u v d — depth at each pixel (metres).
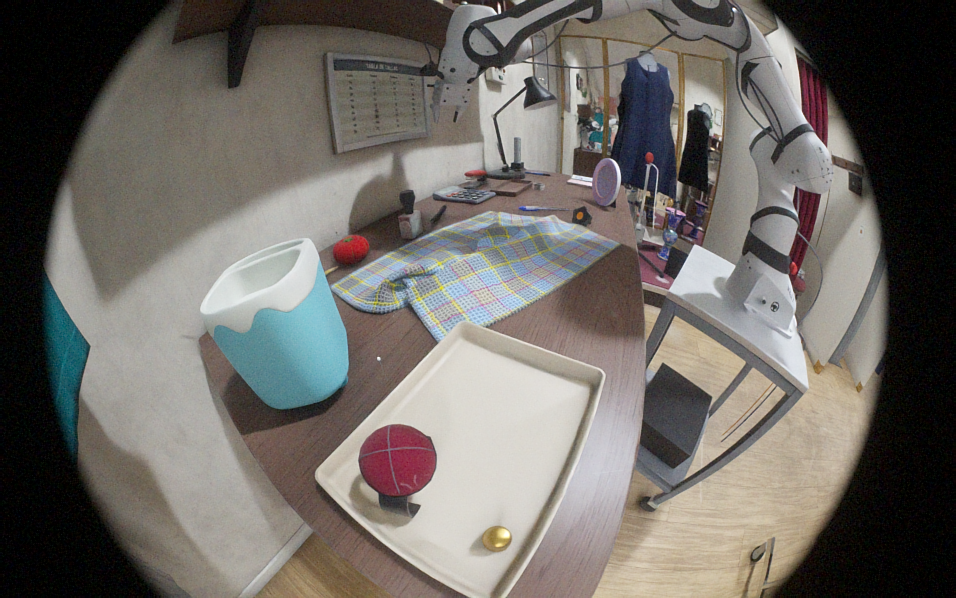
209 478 0.287
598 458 0.162
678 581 0.292
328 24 0.265
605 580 0.410
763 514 0.287
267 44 0.202
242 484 0.369
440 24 0.381
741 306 0.326
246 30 0.119
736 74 0.127
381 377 0.241
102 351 0.100
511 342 0.246
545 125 1.689
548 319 0.295
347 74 0.378
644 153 1.174
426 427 0.195
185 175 0.203
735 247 1.185
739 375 0.496
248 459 0.394
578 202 0.692
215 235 0.290
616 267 0.385
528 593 0.089
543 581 0.094
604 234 0.496
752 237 0.286
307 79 0.316
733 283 0.354
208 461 0.294
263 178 0.339
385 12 0.281
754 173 0.825
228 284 0.169
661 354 1.143
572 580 0.091
